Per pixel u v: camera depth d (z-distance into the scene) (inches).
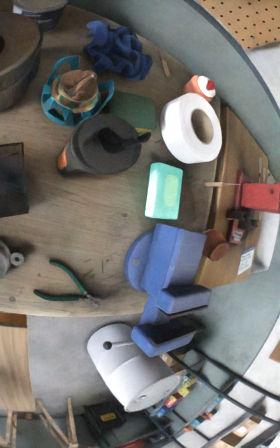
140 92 12.66
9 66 5.13
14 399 10.11
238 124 20.38
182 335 10.20
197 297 10.28
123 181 12.67
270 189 16.33
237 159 20.27
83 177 11.32
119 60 10.17
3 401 9.33
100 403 58.13
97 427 39.19
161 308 9.71
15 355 10.81
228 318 53.84
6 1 5.65
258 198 17.81
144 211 13.74
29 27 4.97
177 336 10.05
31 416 37.45
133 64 11.32
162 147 14.05
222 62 12.73
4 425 25.57
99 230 12.16
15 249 9.65
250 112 18.59
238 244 22.23
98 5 9.00
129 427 47.64
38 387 42.83
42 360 44.06
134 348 42.43
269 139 22.21
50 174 10.33
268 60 9.26
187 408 45.15
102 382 56.82
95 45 9.61
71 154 5.95
